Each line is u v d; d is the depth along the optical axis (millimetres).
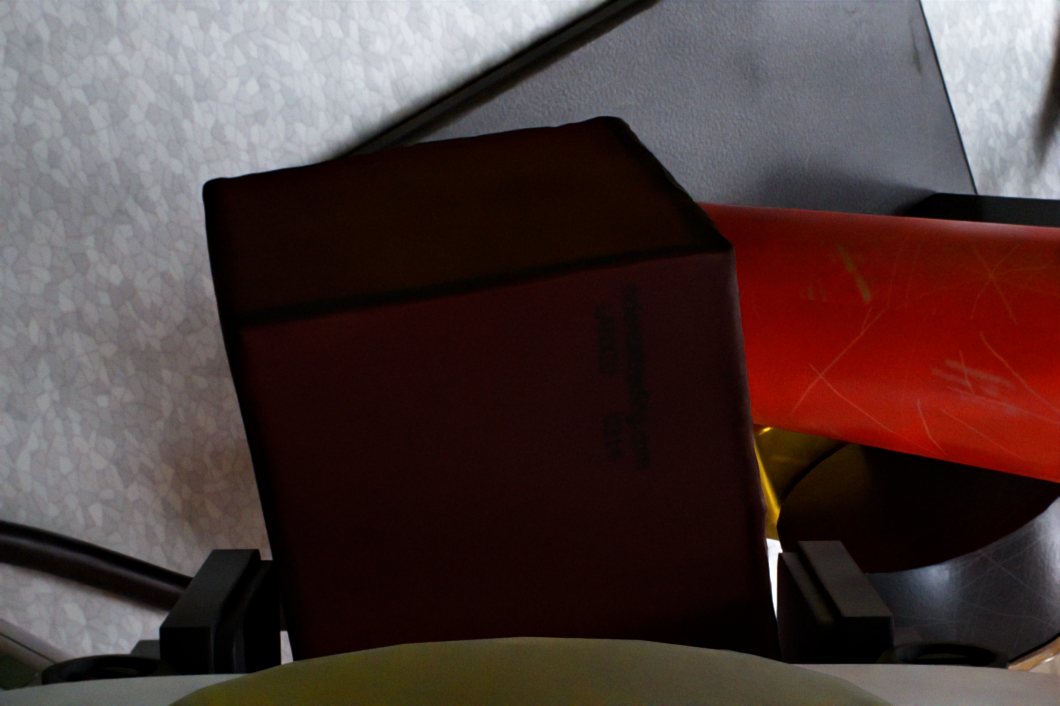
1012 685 167
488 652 56
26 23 387
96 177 400
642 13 458
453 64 444
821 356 395
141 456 414
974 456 380
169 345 414
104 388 407
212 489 425
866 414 394
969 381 366
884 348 382
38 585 405
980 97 542
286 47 420
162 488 418
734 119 478
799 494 445
